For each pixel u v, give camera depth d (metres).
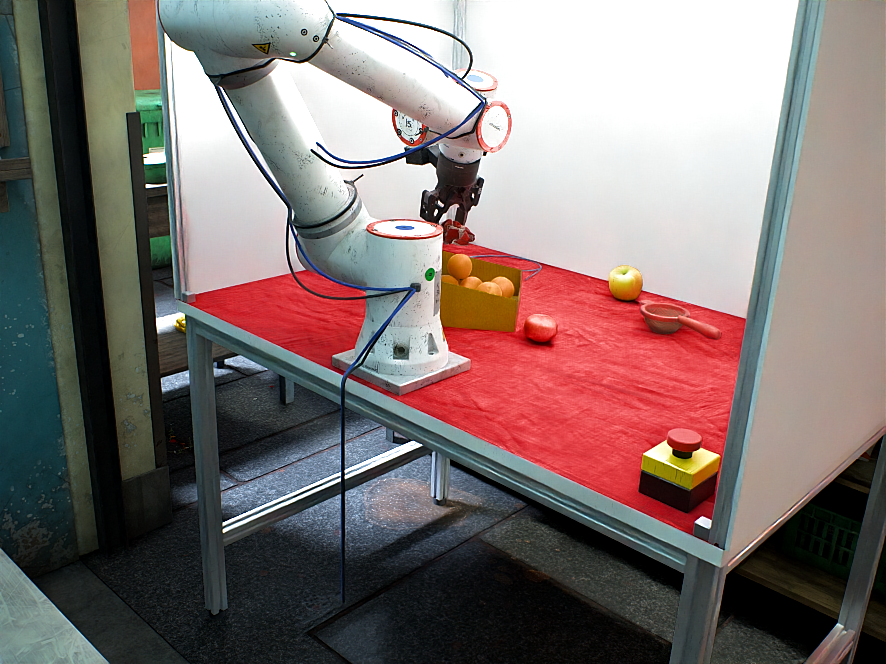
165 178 2.461
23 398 1.917
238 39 1.084
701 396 1.353
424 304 1.329
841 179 0.902
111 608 1.965
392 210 2.052
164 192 2.436
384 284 1.314
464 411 1.272
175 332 2.932
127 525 2.198
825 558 1.977
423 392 1.329
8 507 1.959
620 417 1.272
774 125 1.587
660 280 1.827
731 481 0.937
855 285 1.028
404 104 1.239
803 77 0.790
